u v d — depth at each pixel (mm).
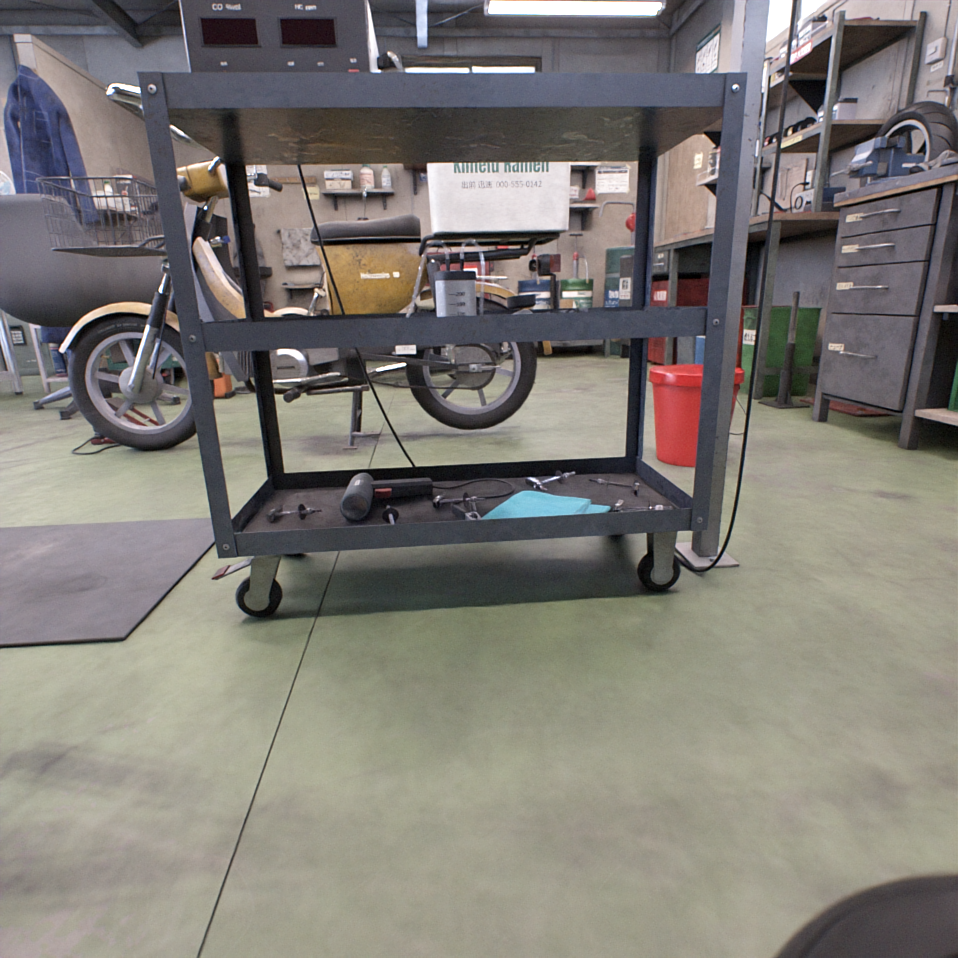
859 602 1038
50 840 616
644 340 1266
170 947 510
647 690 823
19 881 573
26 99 3384
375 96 797
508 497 1201
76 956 505
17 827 633
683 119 897
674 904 535
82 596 1118
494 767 695
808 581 1117
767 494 1599
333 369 2214
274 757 720
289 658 919
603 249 5567
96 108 4051
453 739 741
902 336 1969
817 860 572
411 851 592
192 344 864
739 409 2760
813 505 1509
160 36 4799
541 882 558
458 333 896
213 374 2185
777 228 2769
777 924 516
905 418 1997
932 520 1394
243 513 1081
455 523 983
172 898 552
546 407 2936
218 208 5191
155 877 573
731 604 1042
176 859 591
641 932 512
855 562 1190
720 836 600
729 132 844
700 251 3943
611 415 2699
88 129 3941
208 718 791
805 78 3179
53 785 687
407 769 696
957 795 641
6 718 802
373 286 2077
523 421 2620
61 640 973
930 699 790
